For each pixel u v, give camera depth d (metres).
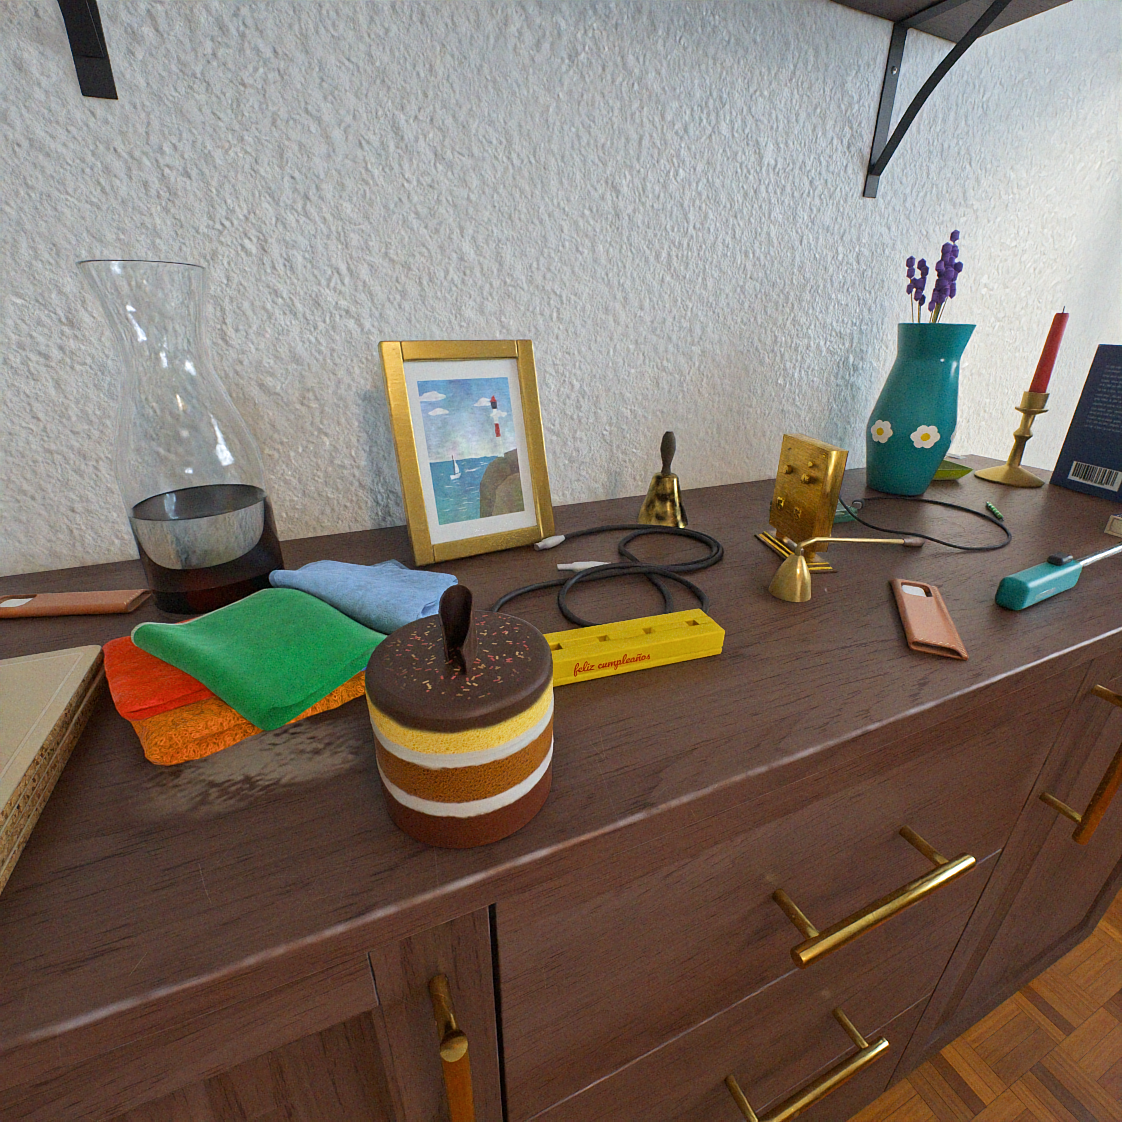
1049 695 0.439
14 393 0.464
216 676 0.298
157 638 0.324
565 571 0.509
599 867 0.279
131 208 0.451
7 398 0.463
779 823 0.336
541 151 0.559
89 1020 0.179
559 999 0.310
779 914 0.384
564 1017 0.320
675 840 0.297
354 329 0.551
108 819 0.251
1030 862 0.606
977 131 0.770
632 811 0.260
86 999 0.183
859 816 0.378
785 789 0.324
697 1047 0.414
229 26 0.435
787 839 0.348
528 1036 0.312
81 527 0.518
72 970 0.192
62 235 0.440
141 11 0.412
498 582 0.487
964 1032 0.850
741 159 0.647
